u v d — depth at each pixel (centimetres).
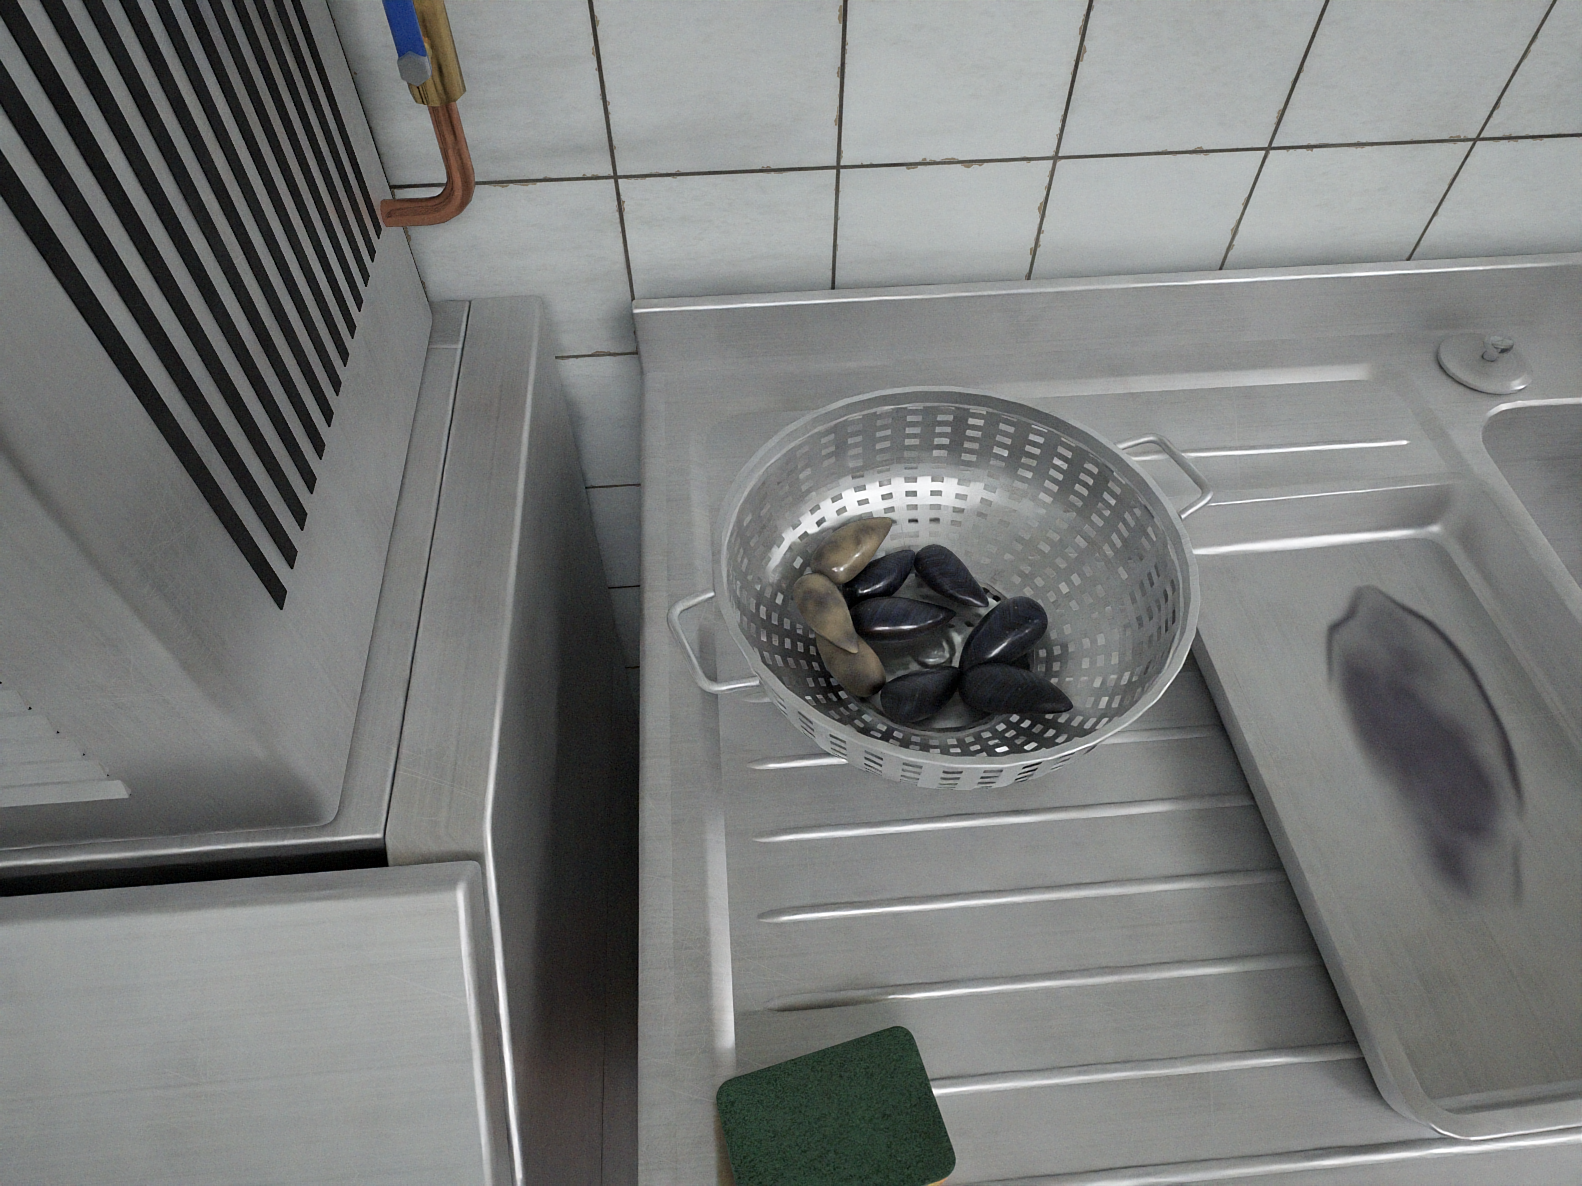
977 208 73.0
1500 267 77.8
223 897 44.8
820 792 58.8
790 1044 50.7
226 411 39.8
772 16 61.4
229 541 39.4
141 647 35.5
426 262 72.7
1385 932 53.5
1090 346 80.6
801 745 60.6
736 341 77.3
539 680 62.2
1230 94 67.8
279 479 43.9
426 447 63.1
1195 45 65.0
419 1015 45.5
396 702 52.2
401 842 48.0
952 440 65.4
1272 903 55.0
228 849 47.7
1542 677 62.6
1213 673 60.7
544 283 74.9
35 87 29.7
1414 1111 44.8
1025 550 65.5
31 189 29.2
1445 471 74.1
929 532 70.5
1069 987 52.4
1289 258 78.8
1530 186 75.4
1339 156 72.1
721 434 76.1
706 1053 49.8
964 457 74.8
